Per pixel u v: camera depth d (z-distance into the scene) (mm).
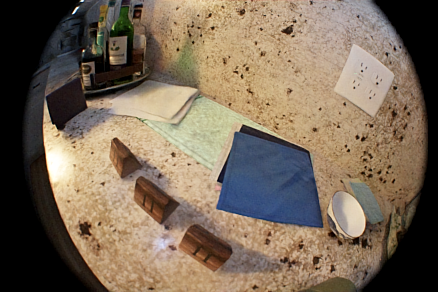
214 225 173
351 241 168
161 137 273
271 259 148
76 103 244
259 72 352
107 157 204
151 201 152
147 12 423
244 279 124
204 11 333
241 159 265
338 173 310
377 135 246
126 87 391
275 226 186
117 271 94
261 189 223
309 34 246
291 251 158
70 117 235
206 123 334
